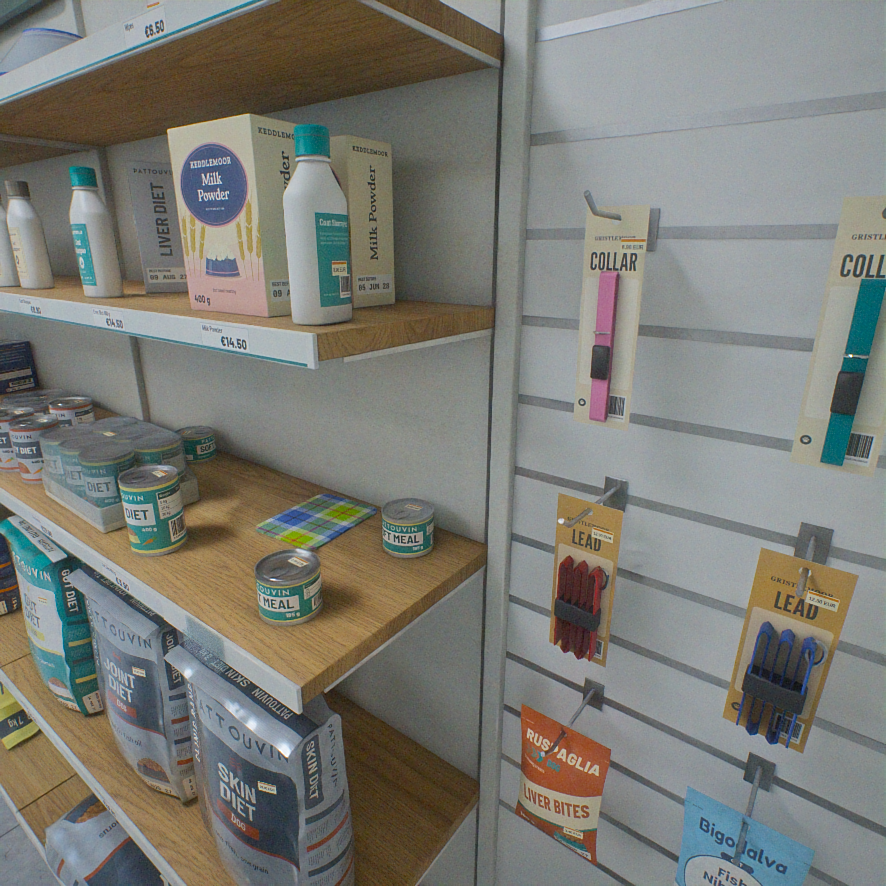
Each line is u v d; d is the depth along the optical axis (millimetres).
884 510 533
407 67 650
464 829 1040
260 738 668
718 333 578
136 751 926
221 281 626
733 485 608
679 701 711
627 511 689
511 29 609
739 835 603
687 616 677
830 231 504
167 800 946
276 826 700
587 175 617
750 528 608
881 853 612
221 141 569
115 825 1174
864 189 484
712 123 536
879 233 423
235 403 1135
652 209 584
